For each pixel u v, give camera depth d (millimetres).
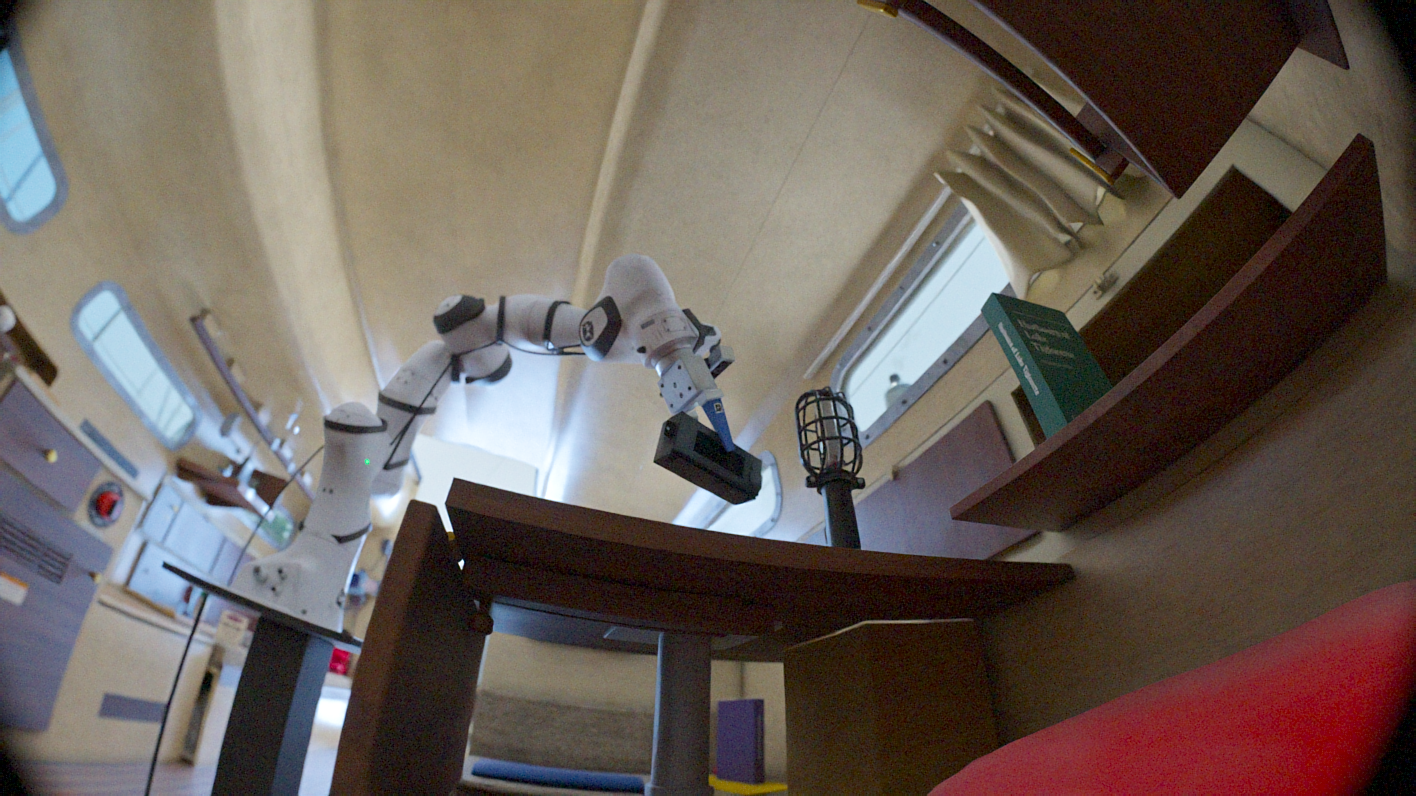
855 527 501
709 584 368
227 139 774
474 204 1420
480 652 593
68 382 706
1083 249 516
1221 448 300
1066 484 376
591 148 1263
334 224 1364
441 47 1008
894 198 883
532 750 838
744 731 817
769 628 402
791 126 825
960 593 423
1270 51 114
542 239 1520
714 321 1230
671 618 368
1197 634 270
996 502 399
